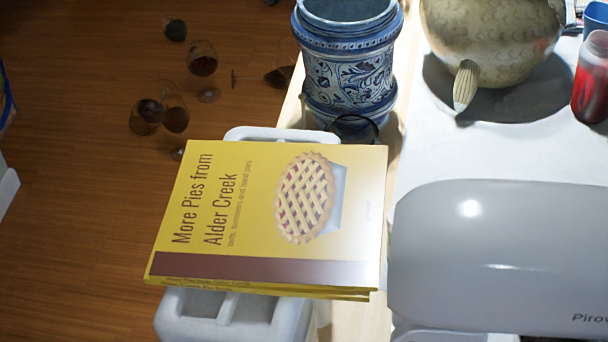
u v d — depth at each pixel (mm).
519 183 771
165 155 2705
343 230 897
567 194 752
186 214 929
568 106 1389
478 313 756
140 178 2640
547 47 1321
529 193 756
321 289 855
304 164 970
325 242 888
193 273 870
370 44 1206
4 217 2561
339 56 1213
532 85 1432
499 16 1269
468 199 759
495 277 723
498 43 1288
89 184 2637
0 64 2671
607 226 722
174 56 3070
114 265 2399
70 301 2316
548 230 724
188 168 979
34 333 2243
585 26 1420
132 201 2573
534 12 1273
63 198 2602
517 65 1324
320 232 898
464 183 779
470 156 1322
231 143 1003
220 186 955
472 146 1337
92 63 3083
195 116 2827
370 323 1119
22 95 2986
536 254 714
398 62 1499
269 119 2789
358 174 953
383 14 1200
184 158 991
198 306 883
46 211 2567
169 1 3332
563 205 742
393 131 1375
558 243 716
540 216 735
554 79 1440
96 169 2683
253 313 872
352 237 890
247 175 964
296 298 861
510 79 1363
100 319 2267
